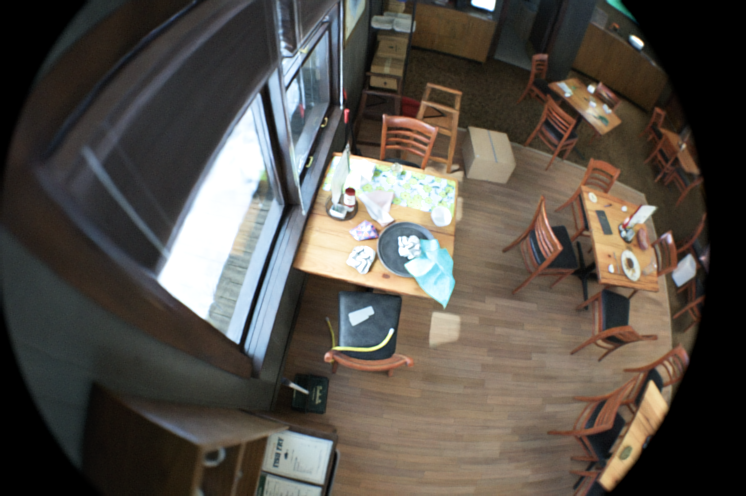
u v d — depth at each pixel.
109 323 0.519
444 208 2.007
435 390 2.224
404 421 2.111
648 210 1.741
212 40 0.616
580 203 2.564
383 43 3.290
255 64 0.882
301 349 2.364
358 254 1.902
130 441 0.403
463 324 2.475
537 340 2.390
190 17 0.491
